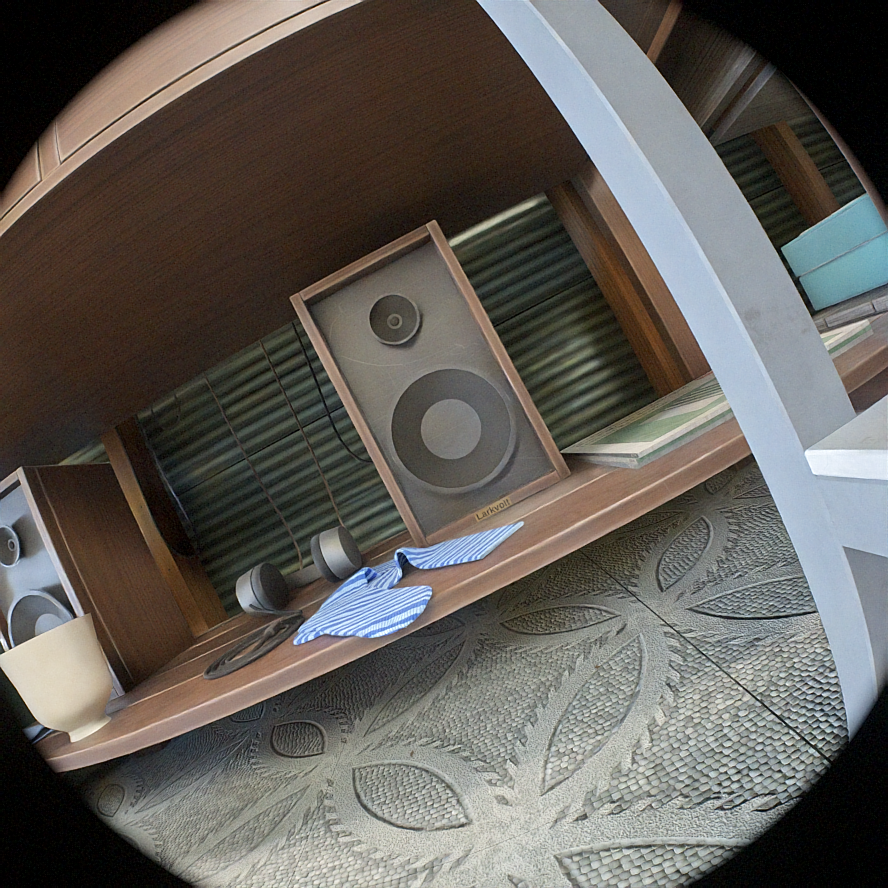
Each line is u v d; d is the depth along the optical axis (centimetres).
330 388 104.7
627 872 23.6
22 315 44.4
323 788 49.6
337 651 35.4
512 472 57.8
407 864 32.8
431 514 58.2
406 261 58.6
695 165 17.3
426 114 49.4
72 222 37.7
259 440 105.4
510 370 55.7
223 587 105.0
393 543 77.2
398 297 57.7
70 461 107.5
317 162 48.8
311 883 34.1
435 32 38.2
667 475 34.6
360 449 104.5
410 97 45.6
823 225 68.0
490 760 41.8
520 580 88.0
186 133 36.2
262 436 105.1
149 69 32.1
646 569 65.0
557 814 31.6
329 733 63.3
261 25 31.7
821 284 75.2
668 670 41.5
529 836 30.7
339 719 66.5
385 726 58.1
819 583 19.2
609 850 26.1
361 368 58.7
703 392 54.8
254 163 44.1
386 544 80.6
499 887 27.0
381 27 35.2
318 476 104.6
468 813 36.0
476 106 51.8
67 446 82.6
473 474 56.6
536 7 17.6
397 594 39.5
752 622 41.1
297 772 55.8
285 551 104.9
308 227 60.0
